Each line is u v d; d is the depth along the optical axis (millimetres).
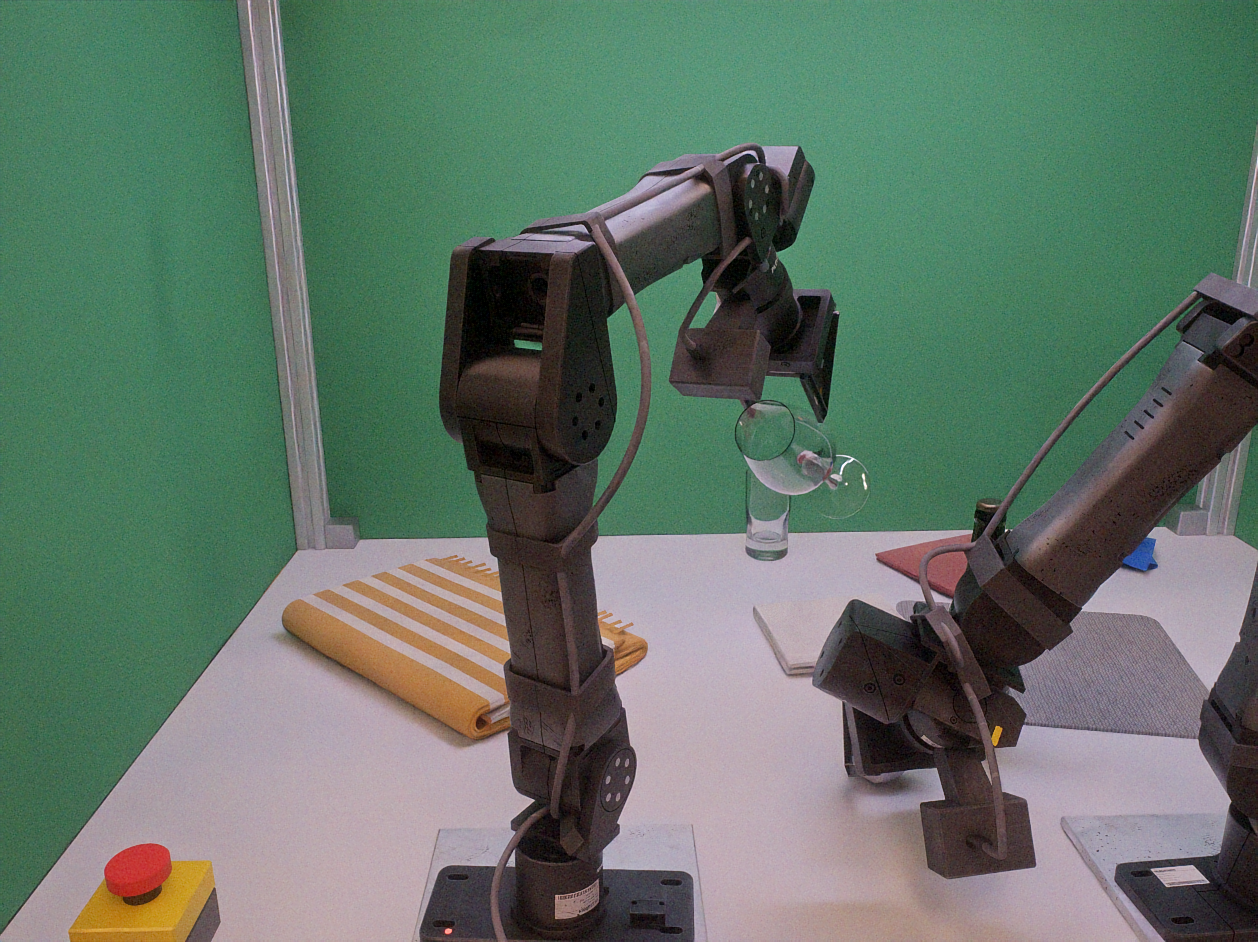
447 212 1341
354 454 1435
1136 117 1322
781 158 807
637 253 632
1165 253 1374
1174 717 983
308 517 1428
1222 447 629
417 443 1432
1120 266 1378
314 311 1376
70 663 829
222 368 1166
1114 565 665
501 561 633
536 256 571
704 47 1288
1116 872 753
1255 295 600
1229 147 1335
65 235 831
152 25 997
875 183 1340
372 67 1288
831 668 715
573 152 1322
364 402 1413
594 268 567
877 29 1286
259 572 1279
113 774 897
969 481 1464
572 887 687
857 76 1301
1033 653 693
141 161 969
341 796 881
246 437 1240
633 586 1303
